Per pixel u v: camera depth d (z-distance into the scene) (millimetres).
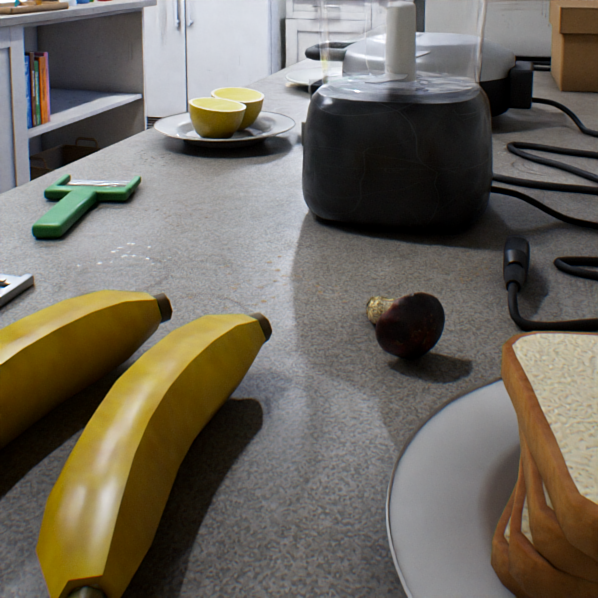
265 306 436
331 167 554
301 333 404
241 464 298
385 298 408
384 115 540
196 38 4678
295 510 272
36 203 616
